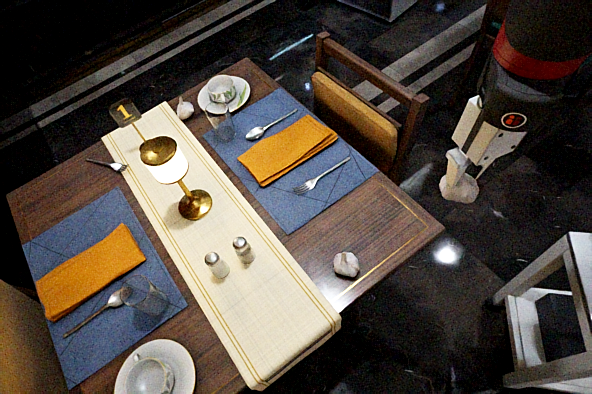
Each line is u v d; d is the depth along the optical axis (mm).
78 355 825
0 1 2116
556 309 1131
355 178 965
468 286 1513
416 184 1795
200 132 1135
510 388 1312
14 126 1906
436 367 1377
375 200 926
